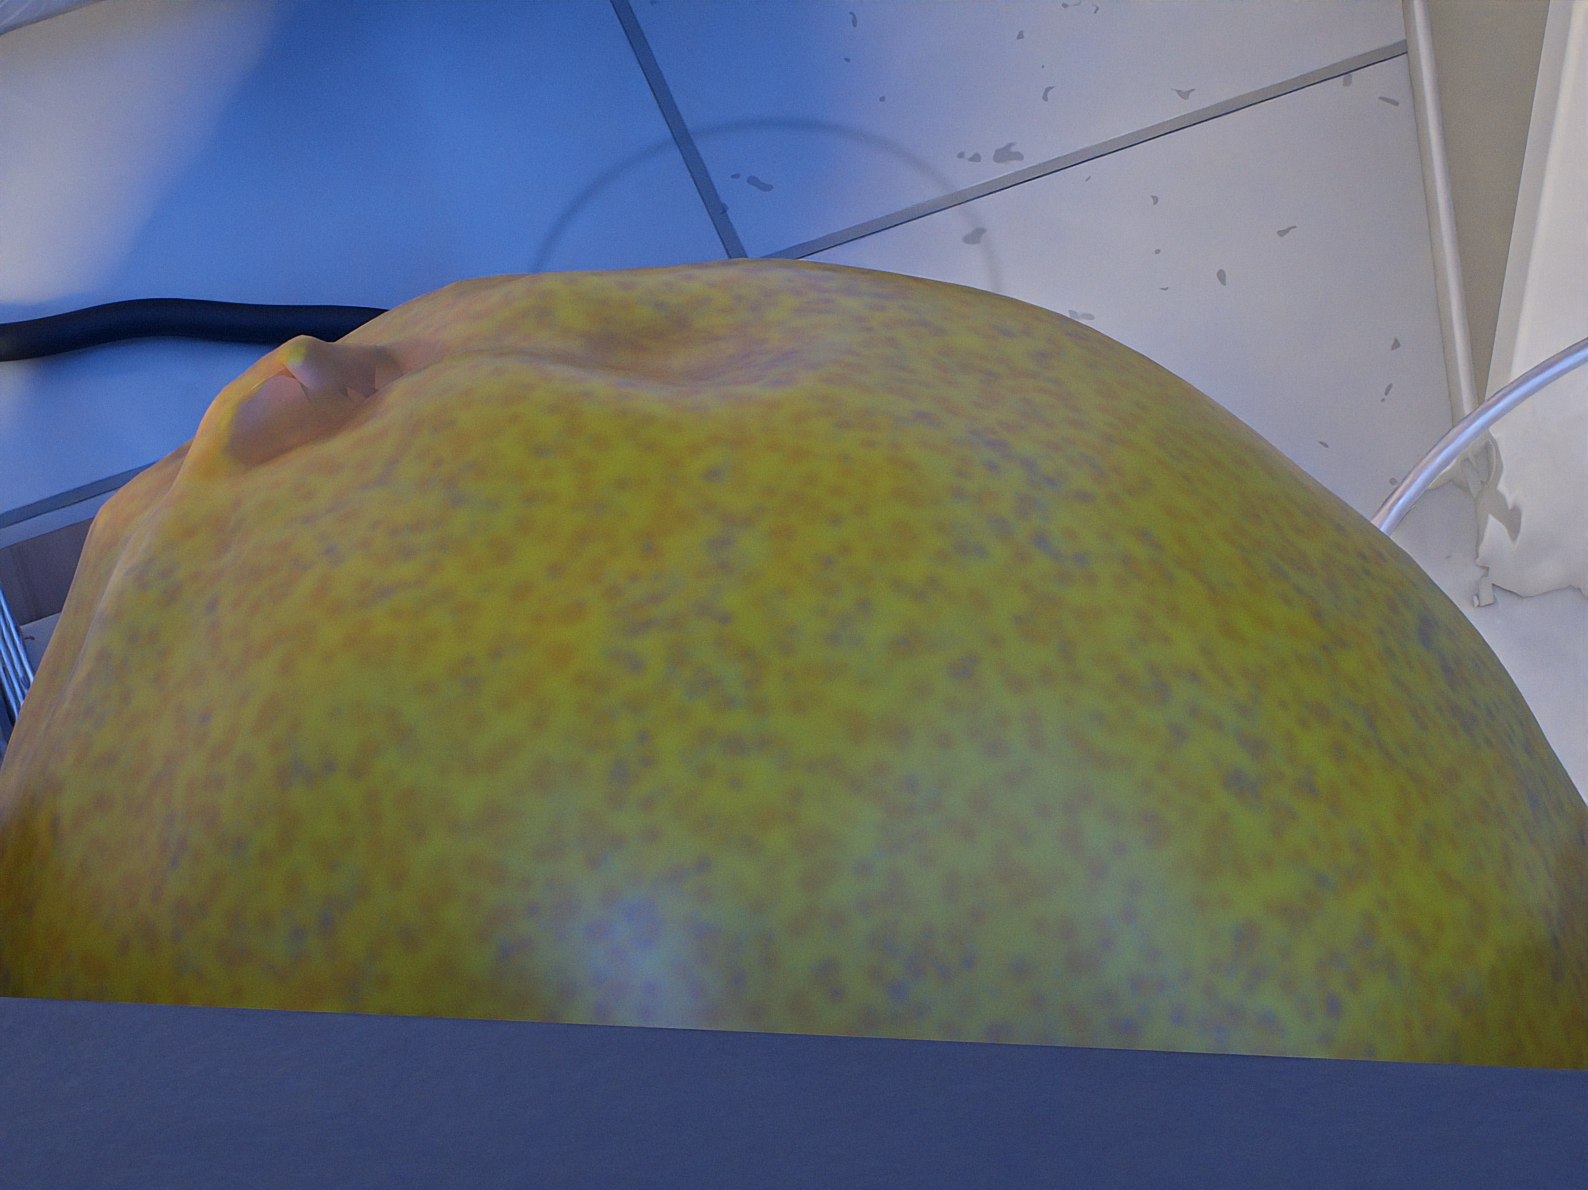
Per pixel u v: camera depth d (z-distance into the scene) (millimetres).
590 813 124
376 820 125
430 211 552
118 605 137
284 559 133
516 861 124
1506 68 463
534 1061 80
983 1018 123
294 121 564
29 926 135
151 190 558
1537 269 436
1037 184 547
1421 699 141
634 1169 75
